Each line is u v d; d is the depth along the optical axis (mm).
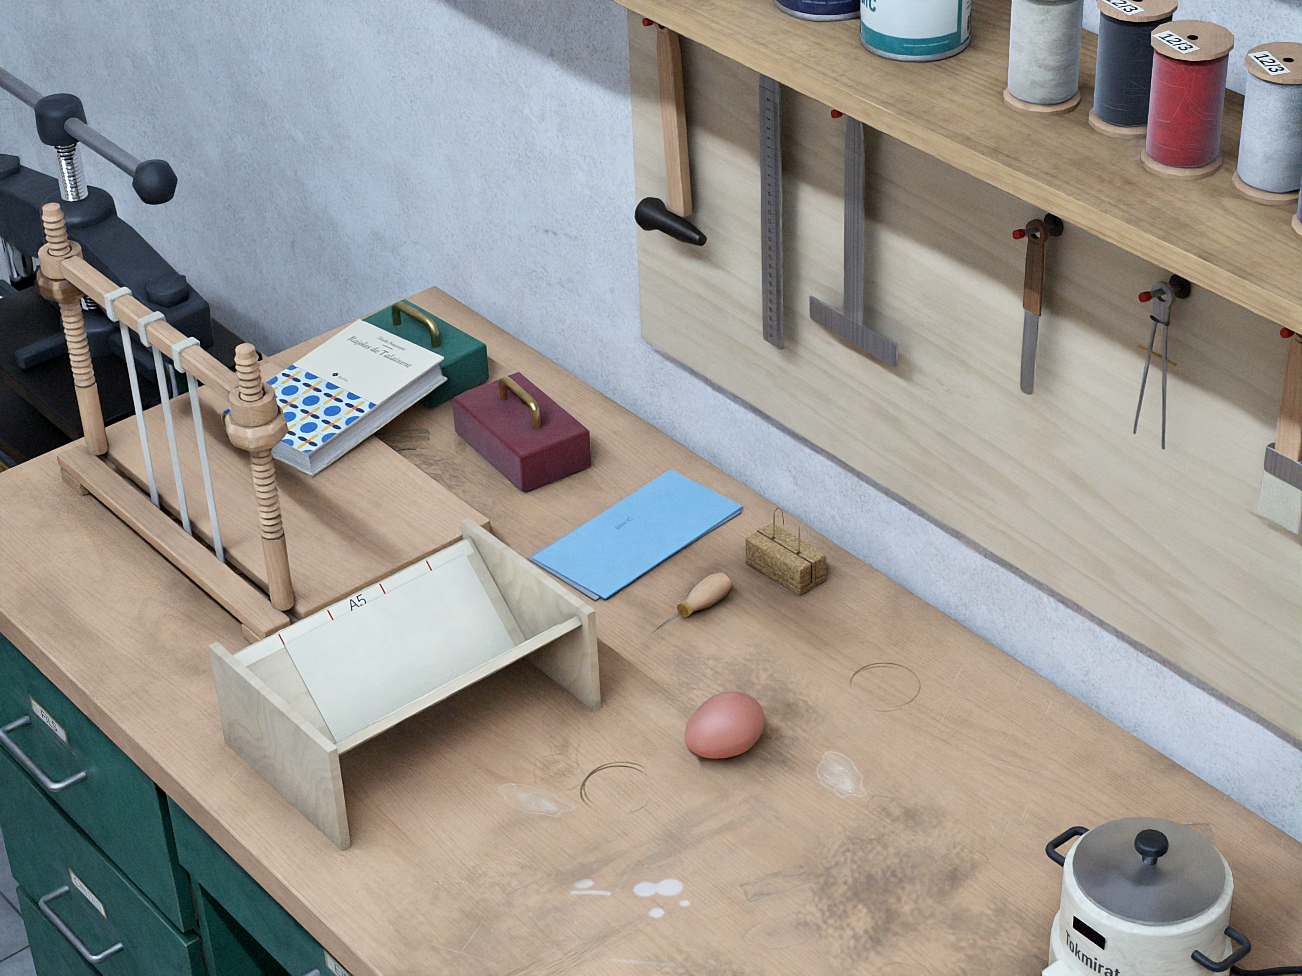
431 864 2287
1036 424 2309
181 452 2778
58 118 3022
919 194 2310
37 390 3130
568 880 2264
